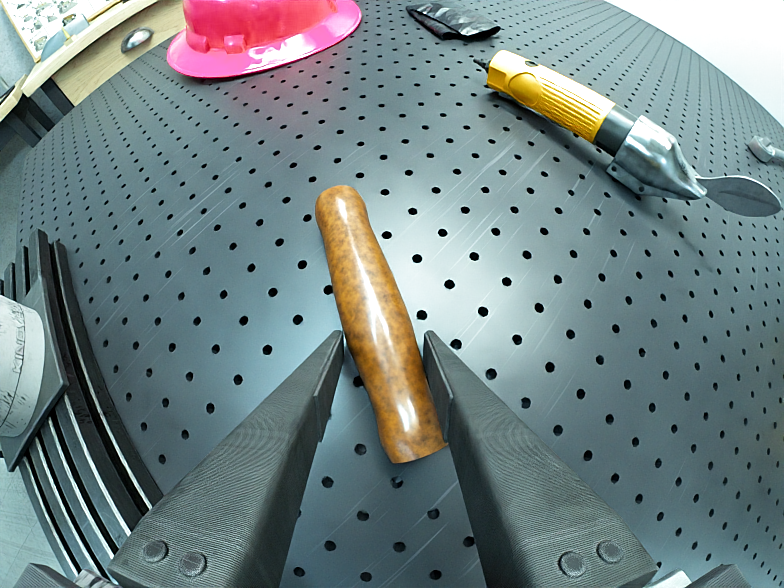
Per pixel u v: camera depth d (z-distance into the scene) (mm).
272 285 176
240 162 221
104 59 439
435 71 265
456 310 165
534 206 192
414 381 124
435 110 236
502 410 75
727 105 288
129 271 185
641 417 134
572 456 130
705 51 368
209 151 231
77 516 83
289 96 256
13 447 87
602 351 151
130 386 151
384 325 130
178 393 150
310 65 282
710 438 121
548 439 135
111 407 141
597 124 182
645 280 167
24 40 327
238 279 178
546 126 228
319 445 139
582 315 161
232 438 60
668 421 130
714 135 243
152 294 177
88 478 92
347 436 141
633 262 173
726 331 150
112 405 143
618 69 288
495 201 194
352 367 155
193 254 188
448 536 119
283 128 240
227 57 277
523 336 158
